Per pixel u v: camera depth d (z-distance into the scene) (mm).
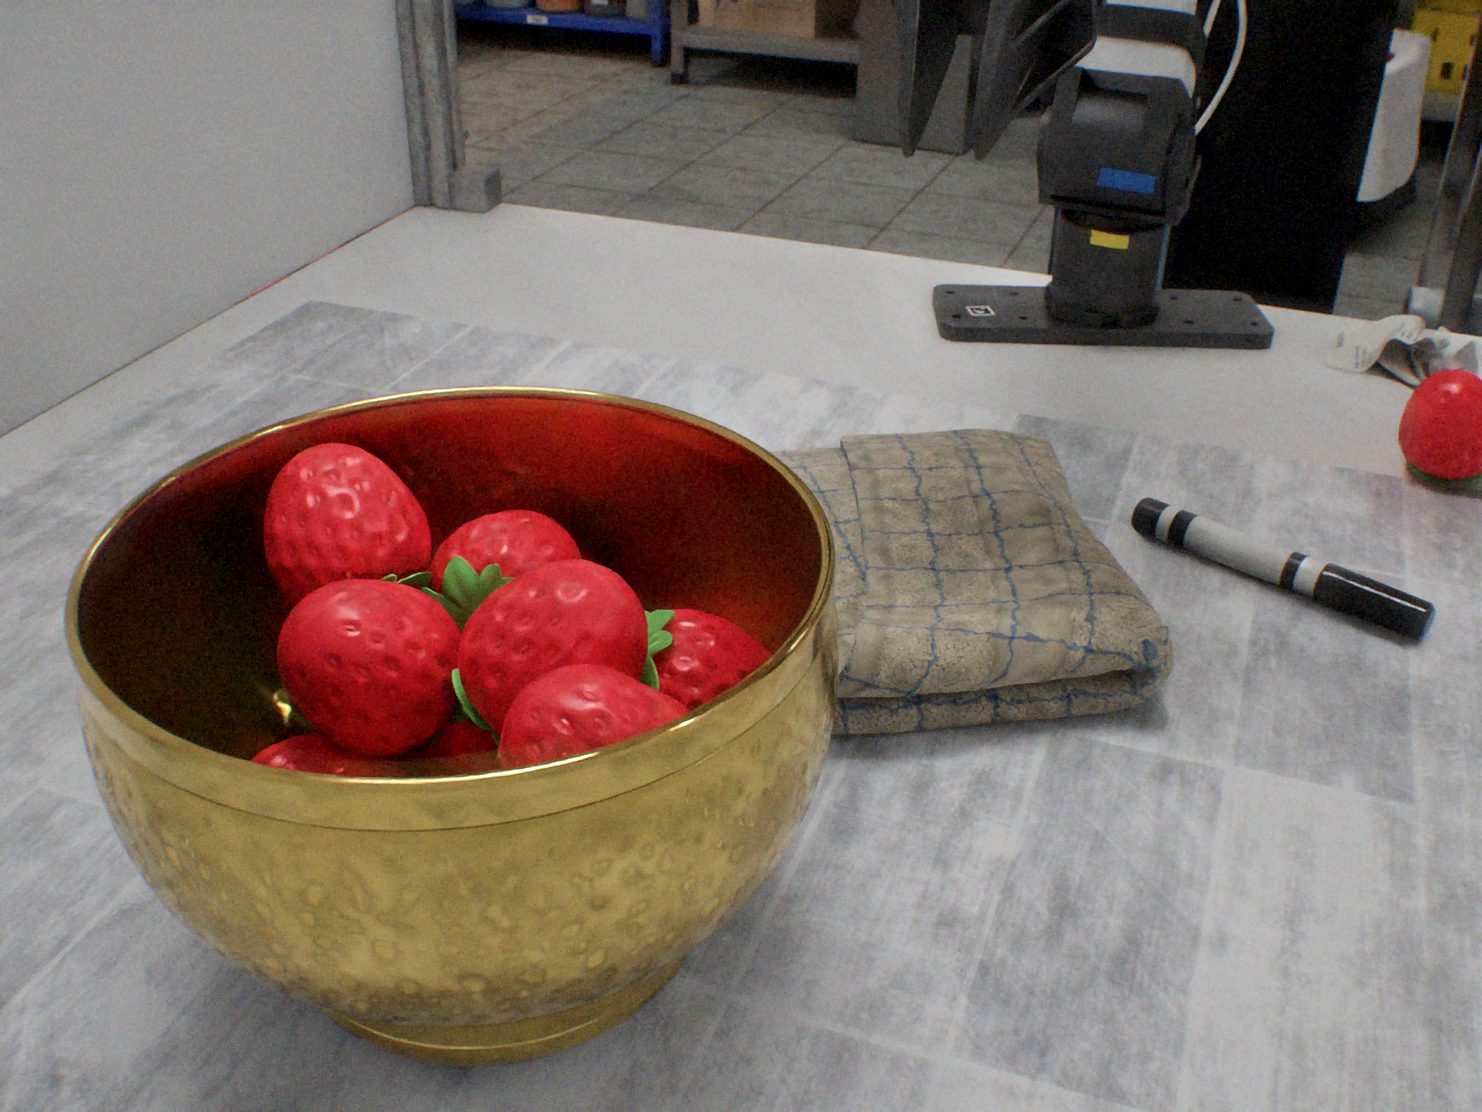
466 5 4792
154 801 326
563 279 946
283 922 324
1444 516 685
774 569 454
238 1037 416
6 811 498
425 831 309
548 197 3415
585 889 324
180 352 842
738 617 475
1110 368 831
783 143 3829
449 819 307
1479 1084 403
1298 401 796
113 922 454
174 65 814
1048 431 759
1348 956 446
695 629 417
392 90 1022
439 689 402
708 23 4380
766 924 457
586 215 1060
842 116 4076
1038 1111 397
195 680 446
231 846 318
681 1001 430
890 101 3759
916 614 548
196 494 431
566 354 840
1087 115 791
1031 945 450
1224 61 1986
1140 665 532
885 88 3748
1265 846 489
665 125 3977
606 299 916
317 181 962
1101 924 458
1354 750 533
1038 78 499
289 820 309
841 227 3242
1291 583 617
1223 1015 426
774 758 350
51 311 765
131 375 814
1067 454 737
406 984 333
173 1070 405
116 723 324
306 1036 417
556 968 337
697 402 785
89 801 503
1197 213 2098
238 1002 427
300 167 942
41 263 752
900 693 521
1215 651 588
